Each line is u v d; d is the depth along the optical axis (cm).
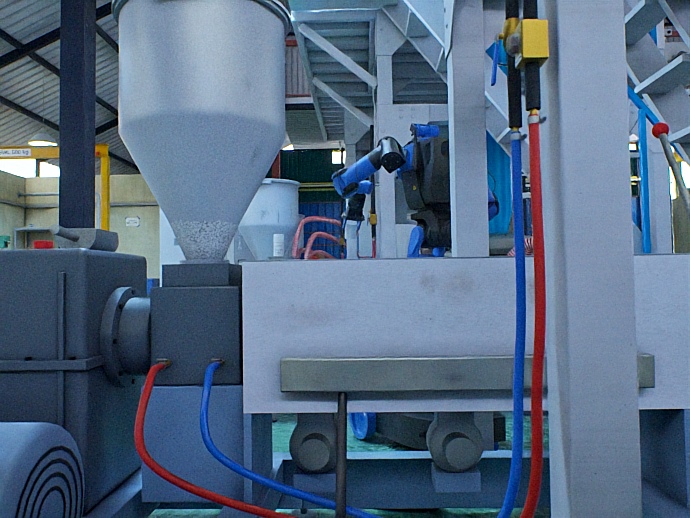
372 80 404.5
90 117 473.8
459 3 222.0
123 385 162.0
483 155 219.4
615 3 103.6
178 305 156.9
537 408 100.2
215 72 148.8
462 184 219.1
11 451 101.9
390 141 274.6
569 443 101.1
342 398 143.5
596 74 103.2
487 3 233.9
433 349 148.4
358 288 149.6
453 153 221.5
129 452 172.4
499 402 147.4
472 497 188.9
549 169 109.3
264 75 157.5
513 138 114.3
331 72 535.3
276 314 149.9
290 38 1612.2
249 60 153.8
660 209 392.7
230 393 154.6
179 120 147.3
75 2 467.2
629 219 102.0
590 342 101.3
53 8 805.0
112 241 177.2
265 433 169.8
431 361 143.5
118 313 158.4
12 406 146.0
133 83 152.0
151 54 149.0
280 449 273.3
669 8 234.0
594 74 103.2
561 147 103.0
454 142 220.0
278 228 439.4
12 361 145.1
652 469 162.5
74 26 466.4
